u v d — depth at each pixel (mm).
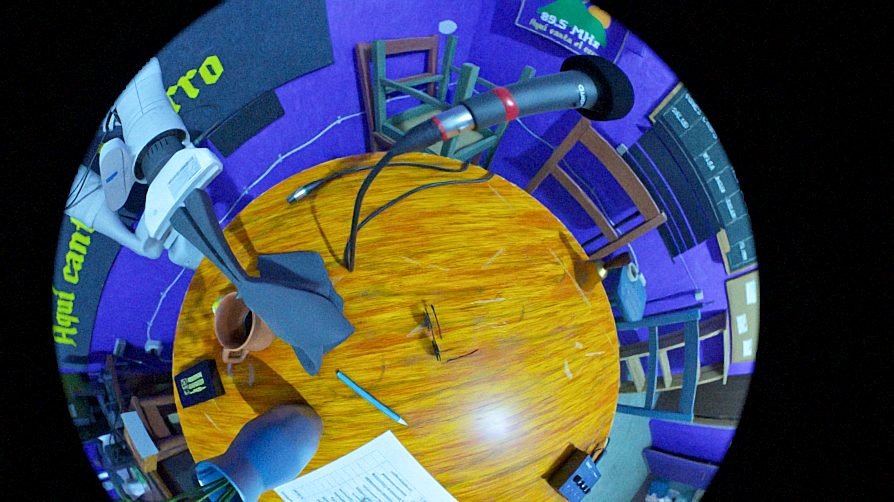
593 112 85
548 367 313
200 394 246
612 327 334
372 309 316
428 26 359
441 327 316
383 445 280
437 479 272
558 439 289
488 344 315
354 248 214
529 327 323
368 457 274
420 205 351
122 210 190
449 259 335
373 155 369
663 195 298
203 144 341
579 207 889
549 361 315
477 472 276
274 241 327
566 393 305
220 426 261
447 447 284
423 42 418
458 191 361
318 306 233
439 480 272
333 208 342
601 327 332
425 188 356
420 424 289
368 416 288
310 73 392
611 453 944
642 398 1036
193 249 339
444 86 639
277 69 295
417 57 528
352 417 286
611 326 334
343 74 470
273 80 324
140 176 69
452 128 107
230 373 283
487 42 453
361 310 315
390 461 275
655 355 427
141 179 71
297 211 339
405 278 326
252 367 288
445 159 375
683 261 410
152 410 300
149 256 218
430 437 286
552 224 364
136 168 60
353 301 316
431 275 329
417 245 337
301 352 297
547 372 311
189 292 301
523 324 323
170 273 553
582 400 304
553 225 364
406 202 350
